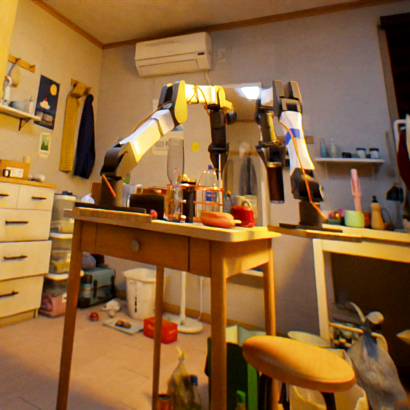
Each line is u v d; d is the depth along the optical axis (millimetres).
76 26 4091
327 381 900
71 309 1168
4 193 2559
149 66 3913
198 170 3456
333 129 2953
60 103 3789
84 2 3594
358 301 2566
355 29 3078
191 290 3182
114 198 969
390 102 2787
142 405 1699
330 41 3156
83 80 4164
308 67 3192
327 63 3119
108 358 2162
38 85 3541
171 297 3255
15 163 2754
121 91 4214
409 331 2052
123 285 3528
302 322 2701
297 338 2026
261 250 1391
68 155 3727
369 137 2807
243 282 2984
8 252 2494
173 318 2893
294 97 1349
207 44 3623
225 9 3449
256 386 1547
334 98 3013
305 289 2749
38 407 1596
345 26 3126
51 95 3683
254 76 3427
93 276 3184
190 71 3767
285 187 3019
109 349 2293
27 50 3461
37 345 2237
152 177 3691
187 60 3743
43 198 2817
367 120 2846
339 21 3164
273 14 3446
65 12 3832
